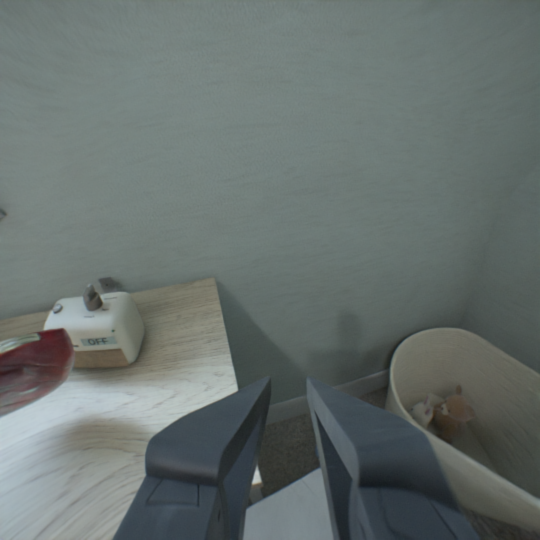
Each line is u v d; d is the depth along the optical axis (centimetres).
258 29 35.3
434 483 5.4
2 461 28.4
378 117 47.6
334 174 51.6
